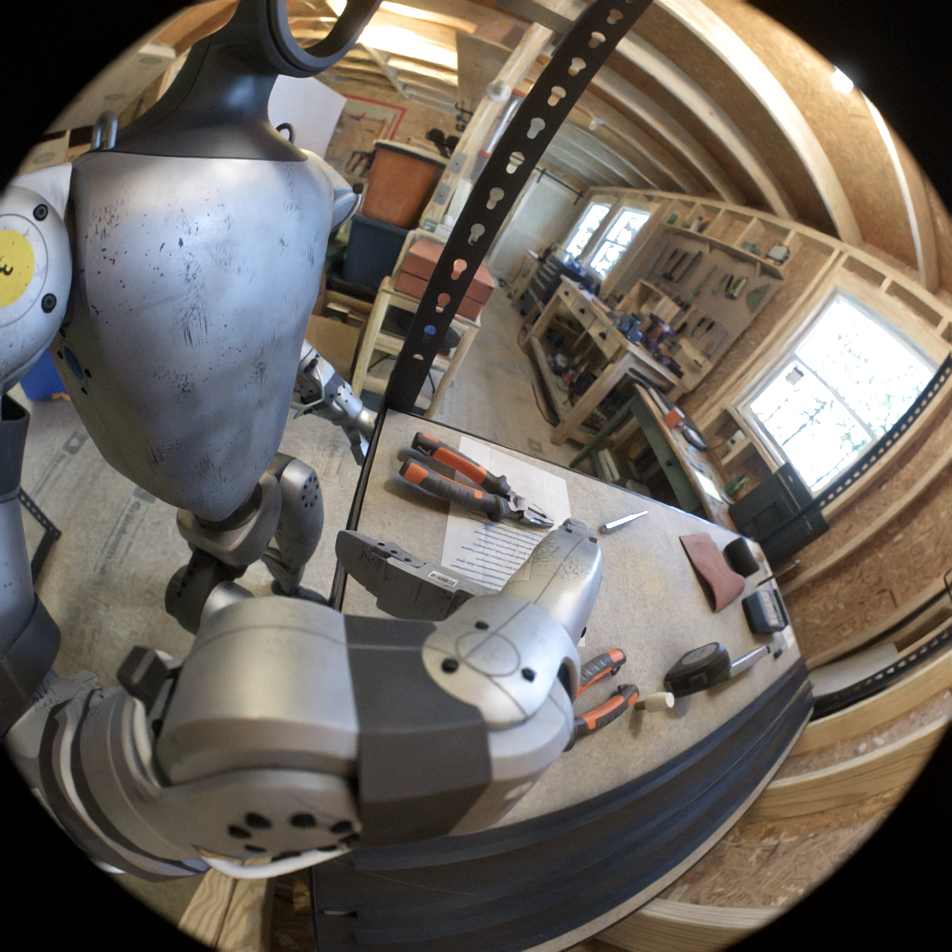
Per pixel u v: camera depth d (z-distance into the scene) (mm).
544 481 425
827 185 481
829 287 840
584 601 116
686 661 292
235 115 64
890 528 575
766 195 988
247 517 317
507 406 2284
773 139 579
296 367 252
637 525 467
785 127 376
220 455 181
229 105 57
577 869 110
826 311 912
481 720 51
